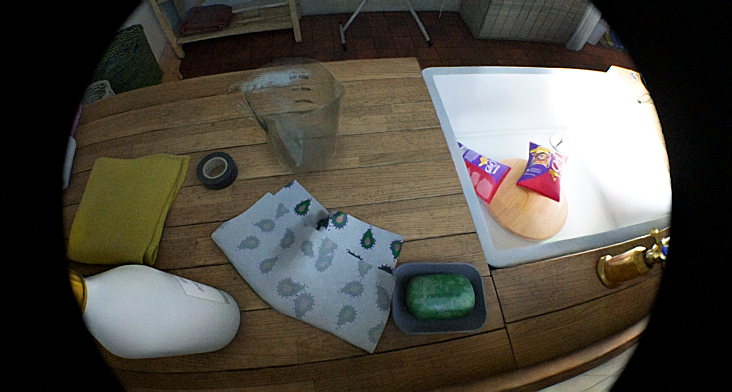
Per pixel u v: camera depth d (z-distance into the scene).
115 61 1.023
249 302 0.345
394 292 0.339
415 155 0.455
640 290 0.364
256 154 0.444
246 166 0.434
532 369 0.295
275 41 1.992
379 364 0.320
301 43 1.985
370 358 0.323
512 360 0.324
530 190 0.692
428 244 0.388
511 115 0.729
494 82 0.611
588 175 0.745
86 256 0.345
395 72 0.543
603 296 0.365
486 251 0.407
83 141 0.451
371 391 0.307
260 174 0.428
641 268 0.303
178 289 0.219
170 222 0.387
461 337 0.339
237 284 0.354
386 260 0.375
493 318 0.347
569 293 0.363
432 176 0.438
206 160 0.414
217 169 0.430
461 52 2.011
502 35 2.057
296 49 1.951
